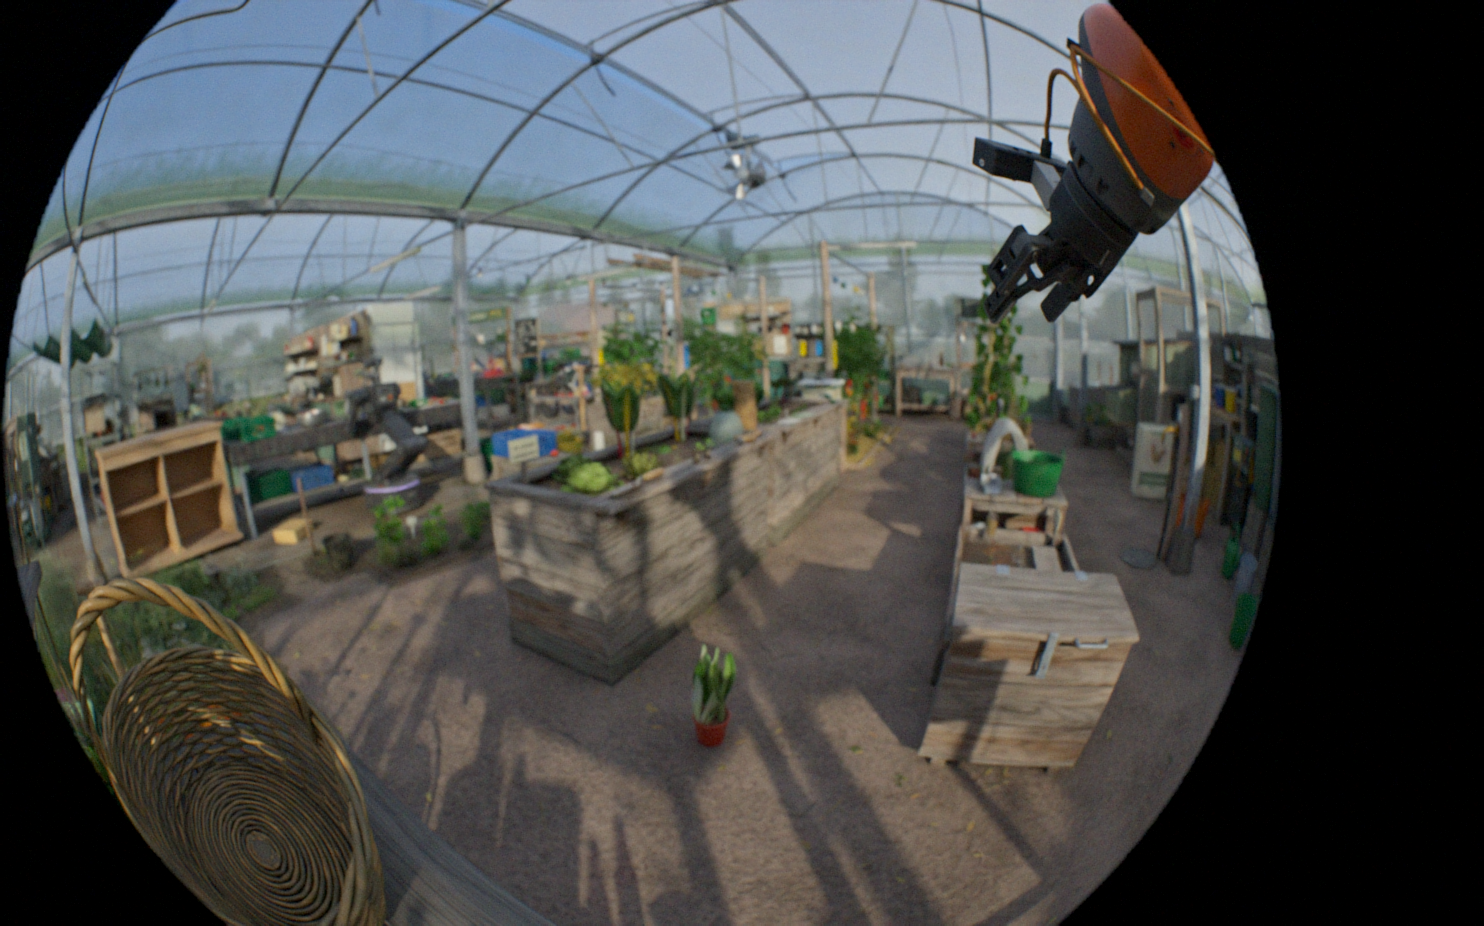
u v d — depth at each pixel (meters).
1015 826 0.758
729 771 1.303
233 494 3.687
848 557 2.763
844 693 1.602
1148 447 2.669
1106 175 0.178
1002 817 0.818
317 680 1.672
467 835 1.032
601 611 1.733
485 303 17.139
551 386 6.540
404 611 2.349
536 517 1.840
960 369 6.706
